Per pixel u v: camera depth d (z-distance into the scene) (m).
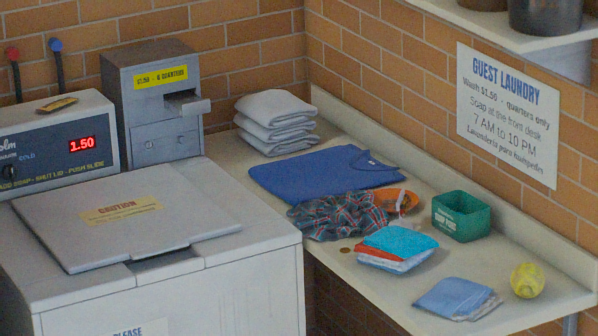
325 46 4.063
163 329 3.362
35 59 3.801
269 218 3.516
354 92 3.973
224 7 4.005
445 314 3.079
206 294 3.382
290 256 3.454
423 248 3.283
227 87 4.104
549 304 3.111
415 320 3.077
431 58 3.567
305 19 4.135
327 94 4.094
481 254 3.340
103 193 3.642
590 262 3.131
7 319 3.421
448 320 3.070
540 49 2.914
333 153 3.877
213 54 4.044
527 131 3.257
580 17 2.853
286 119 3.893
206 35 4.012
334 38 4.003
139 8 3.887
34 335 3.210
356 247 3.299
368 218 3.476
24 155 3.644
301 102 3.952
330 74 4.076
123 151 3.803
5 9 3.709
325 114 4.127
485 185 3.480
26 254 3.393
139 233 3.425
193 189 3.641
